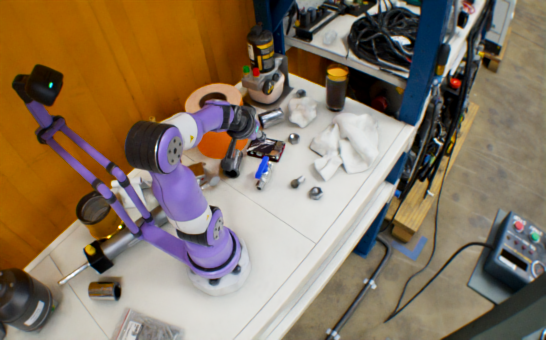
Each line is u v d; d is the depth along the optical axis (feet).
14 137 2.650
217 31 3.848
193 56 3.632
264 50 3.121
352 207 2.703
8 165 2.760
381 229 5.710
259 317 2.316
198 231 1.884
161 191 1.581
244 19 3.896
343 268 5.437
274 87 3.417
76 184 3.320
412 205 5.352
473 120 6.750
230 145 2.370
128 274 2.699
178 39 3.387
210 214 1.908
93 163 3.413
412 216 5.233
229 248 2.220
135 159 1.380
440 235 5.383
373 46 3.280
